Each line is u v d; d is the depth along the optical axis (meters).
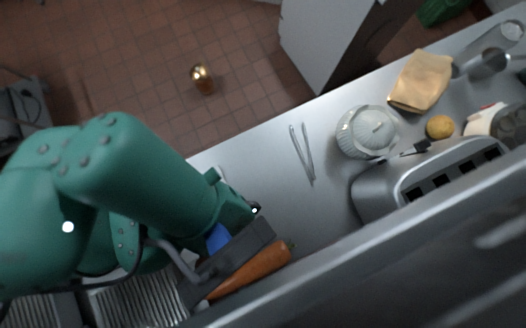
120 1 1.764
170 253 0.201
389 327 0.080
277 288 0.133
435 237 0.135
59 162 0.152
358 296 0.104
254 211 0.347
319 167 0.624
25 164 0.169
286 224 0.599
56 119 1.605
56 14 1.750
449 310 0.075
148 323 0.072
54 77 1.660
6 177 0.163
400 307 0.086
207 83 1.488
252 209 0.340
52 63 1.680
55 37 1.717
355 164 0.624
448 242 0.111
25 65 1.679
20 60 1.687
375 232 0.144
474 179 0.151
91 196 0.148
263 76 1.643
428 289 0.088
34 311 0.502
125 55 1.684
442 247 0.110
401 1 0.943
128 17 1.739
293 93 1.618
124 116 0.164
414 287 0.093
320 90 1.520
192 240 0.267
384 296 0.096
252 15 1.730
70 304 0.542
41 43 1.709
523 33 0.500
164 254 0.294
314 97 1.612
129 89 1.638
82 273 0.325
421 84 0.644
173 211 0.197
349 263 0.133
